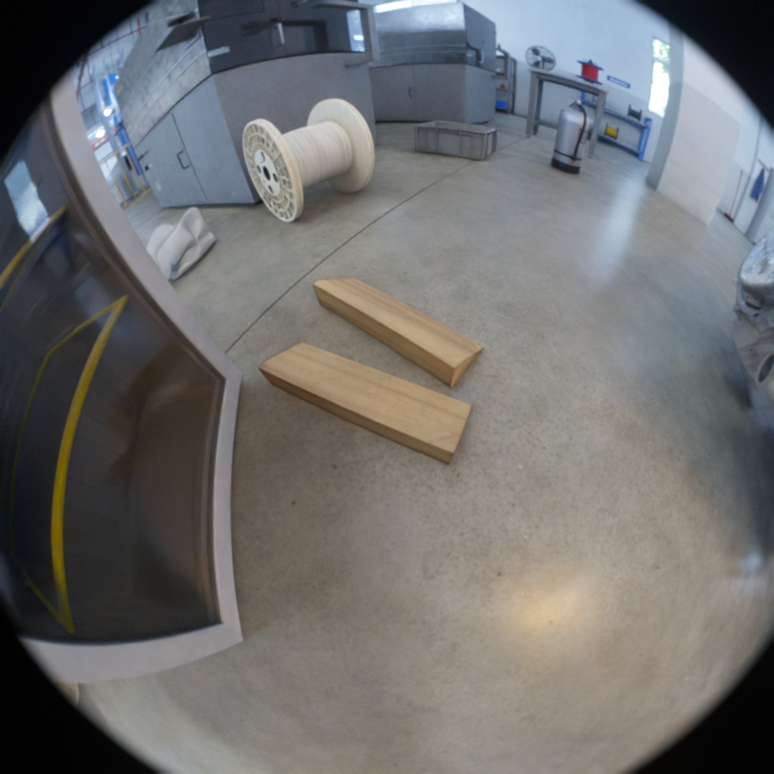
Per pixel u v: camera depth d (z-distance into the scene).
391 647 0.269
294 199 0.703
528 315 0.534
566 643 0.235
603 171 1.249
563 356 0.479
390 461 0.409
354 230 0.747
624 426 0.396
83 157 0.077
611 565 0.285
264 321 0.581
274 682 0.228
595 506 0.339
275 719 0.181
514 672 0.225
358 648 0.269
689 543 0.258
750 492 0.244
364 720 0.195
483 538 0.341
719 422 0.356
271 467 0.414
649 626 0.203
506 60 1.237
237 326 0.583
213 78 0.388
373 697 0.222
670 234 0.799
